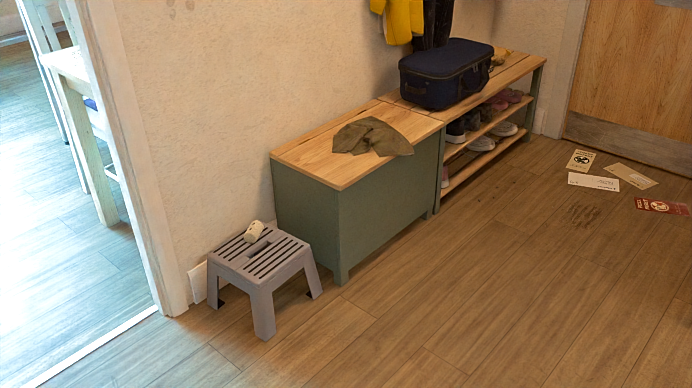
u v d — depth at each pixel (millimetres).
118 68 1462
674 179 2601
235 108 1827
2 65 4029
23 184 2684
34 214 2475
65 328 1911
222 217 1960
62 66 1907
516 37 2859
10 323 1935
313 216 1964
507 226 2332
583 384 1680
